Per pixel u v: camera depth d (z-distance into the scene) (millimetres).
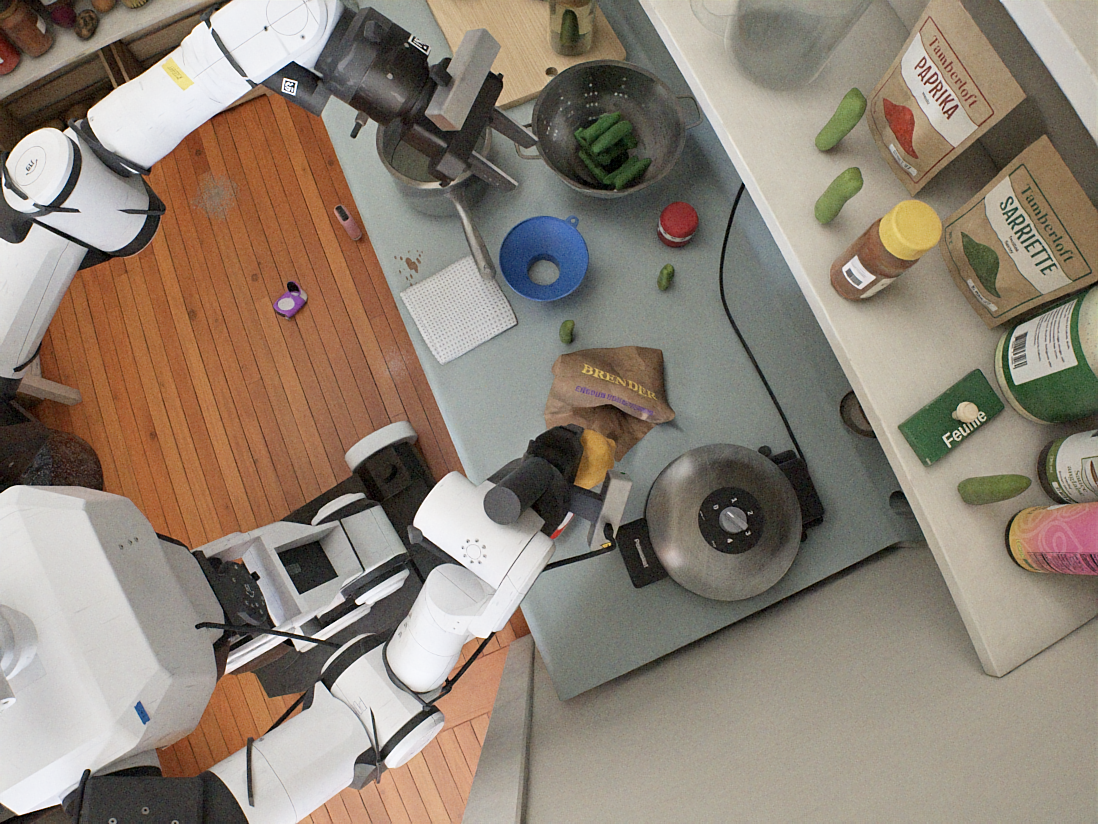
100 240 571
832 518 986
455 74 538
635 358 1008
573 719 897
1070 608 488
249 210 1972
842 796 434
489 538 554
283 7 500
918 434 502
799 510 900
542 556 553
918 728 473
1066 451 474
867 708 547
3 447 548
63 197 505
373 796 1672
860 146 560
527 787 712
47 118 1968
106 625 513
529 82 1096
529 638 1670
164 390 1866
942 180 556
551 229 1013
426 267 1053
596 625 955
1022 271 462
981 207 478
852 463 1002
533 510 602
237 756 576
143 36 1880
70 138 511
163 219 1966
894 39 583
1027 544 468
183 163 2002
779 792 479
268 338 1898
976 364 525
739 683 755
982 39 416
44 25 1515
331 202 1978
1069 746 356
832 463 1002
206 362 1883
